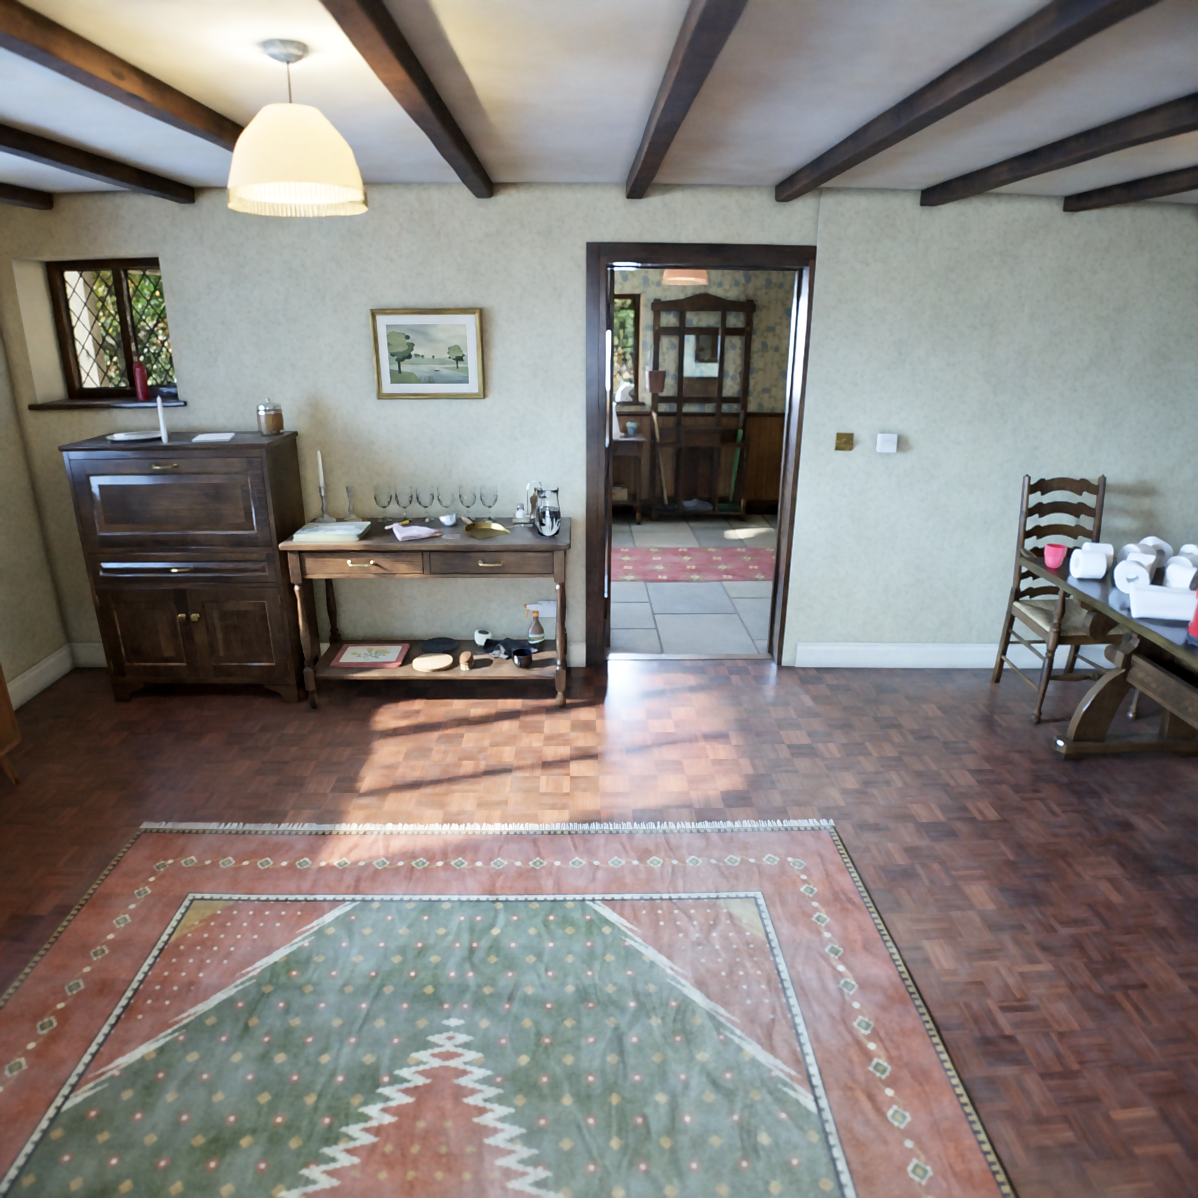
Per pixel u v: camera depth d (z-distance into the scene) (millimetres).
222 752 3222
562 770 3123
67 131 2228
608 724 3484
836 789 2995
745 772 3112
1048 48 1385
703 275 5037
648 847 2655
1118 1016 1959
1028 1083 1785
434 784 3020
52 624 3842
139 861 2539
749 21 1485
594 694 3764
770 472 7192
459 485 3747
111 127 2212
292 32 1529
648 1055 1879
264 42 1580
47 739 3292
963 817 2814
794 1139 1667
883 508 3798
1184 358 3526
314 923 2293
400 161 2843
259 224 3338
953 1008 2005
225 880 2464
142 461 3264
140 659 3573
